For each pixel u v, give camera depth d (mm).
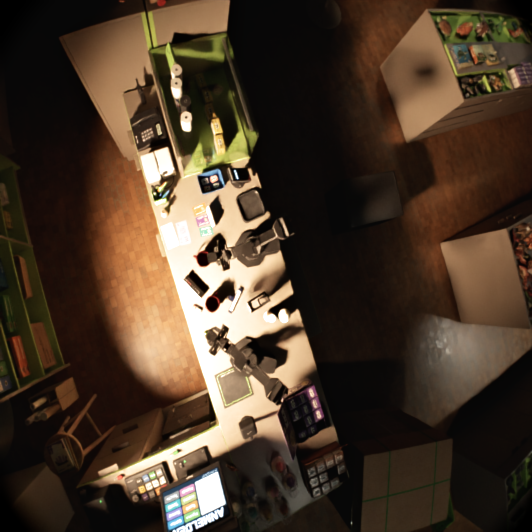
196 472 1590
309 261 3035
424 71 2831
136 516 1652
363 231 3197
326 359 3001
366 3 3463
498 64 2667
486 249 2807
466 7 3920
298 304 2232
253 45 3072
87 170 2619
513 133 3895
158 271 2702
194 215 1865
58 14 1253
